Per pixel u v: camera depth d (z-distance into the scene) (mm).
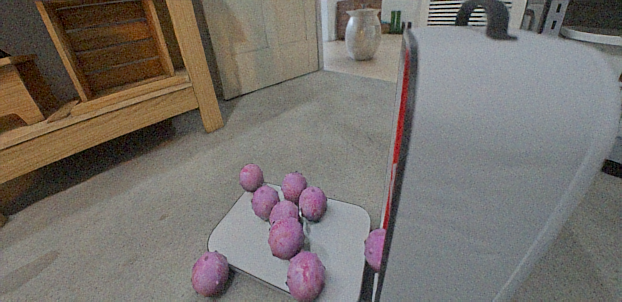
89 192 661
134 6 879
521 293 319
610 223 384
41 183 729
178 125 1082
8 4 693
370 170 640
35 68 705
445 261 183
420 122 141
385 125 874
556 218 128
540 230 137
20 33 741
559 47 117
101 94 813
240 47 1311
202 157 790
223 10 1177
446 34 174
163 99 795
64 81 890
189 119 1139
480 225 153
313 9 1591
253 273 384
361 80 1463
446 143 138
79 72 729
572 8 636
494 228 150
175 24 752
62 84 888
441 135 137
